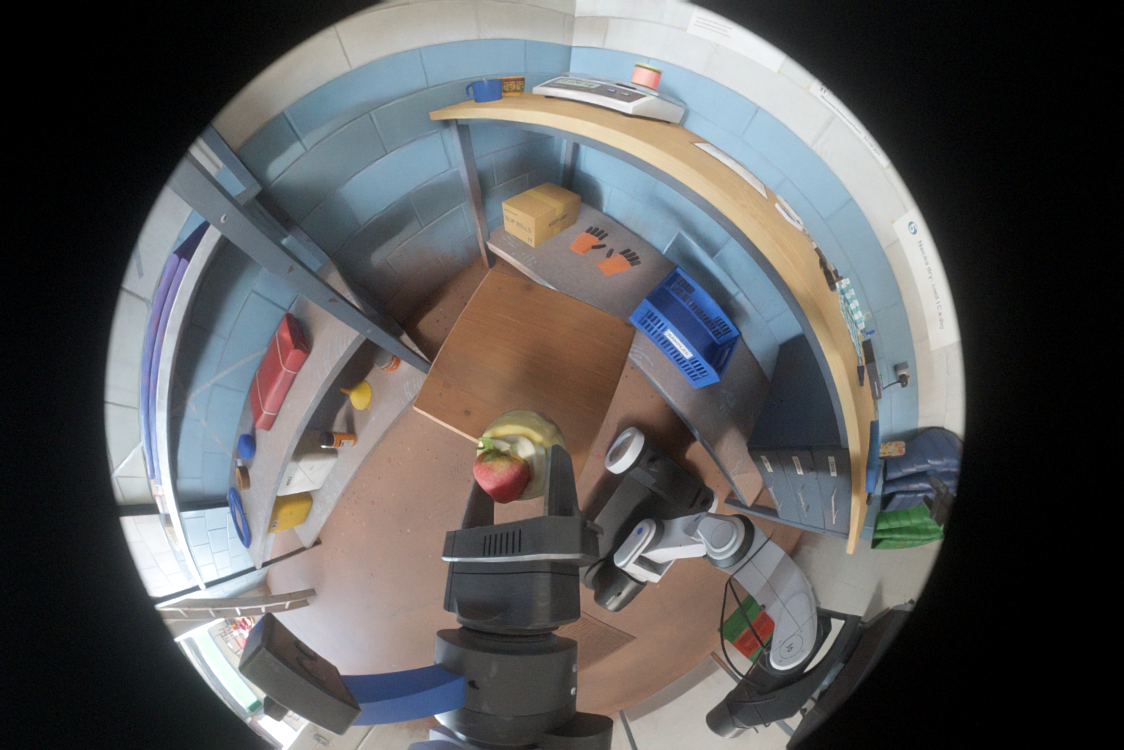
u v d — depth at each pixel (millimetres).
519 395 384
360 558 877
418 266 851
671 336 712
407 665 729
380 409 856
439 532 923
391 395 864
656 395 1019
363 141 191
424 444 978
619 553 674
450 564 130
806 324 183
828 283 136
